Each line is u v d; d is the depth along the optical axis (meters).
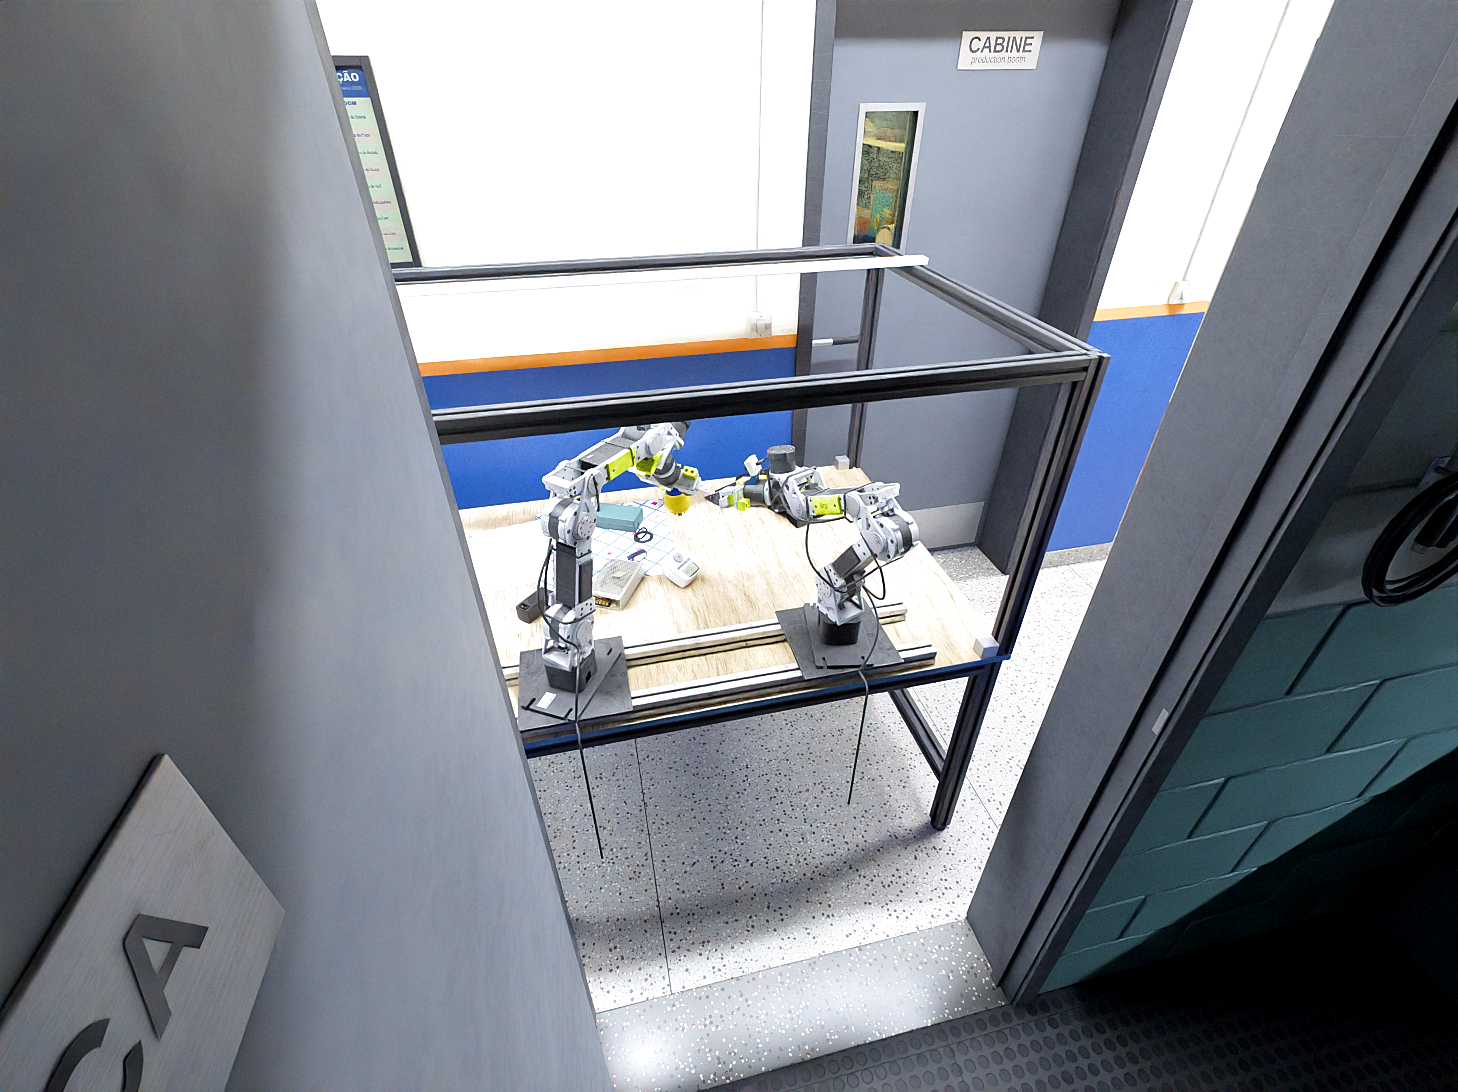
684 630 1.628
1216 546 0.892
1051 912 1.390
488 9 1.533
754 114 1.766
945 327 2.475
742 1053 1.531
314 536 0.307
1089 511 2.871
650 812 2.024
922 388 1.105
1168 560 0.984
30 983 0.146
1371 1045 1.547
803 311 2.081
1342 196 0.710
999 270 2.397
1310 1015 1.594
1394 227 0.665
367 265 0.422
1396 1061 1.523
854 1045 1.543
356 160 0.570
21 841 0.150
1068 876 1.318
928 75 2.001
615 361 2.049
